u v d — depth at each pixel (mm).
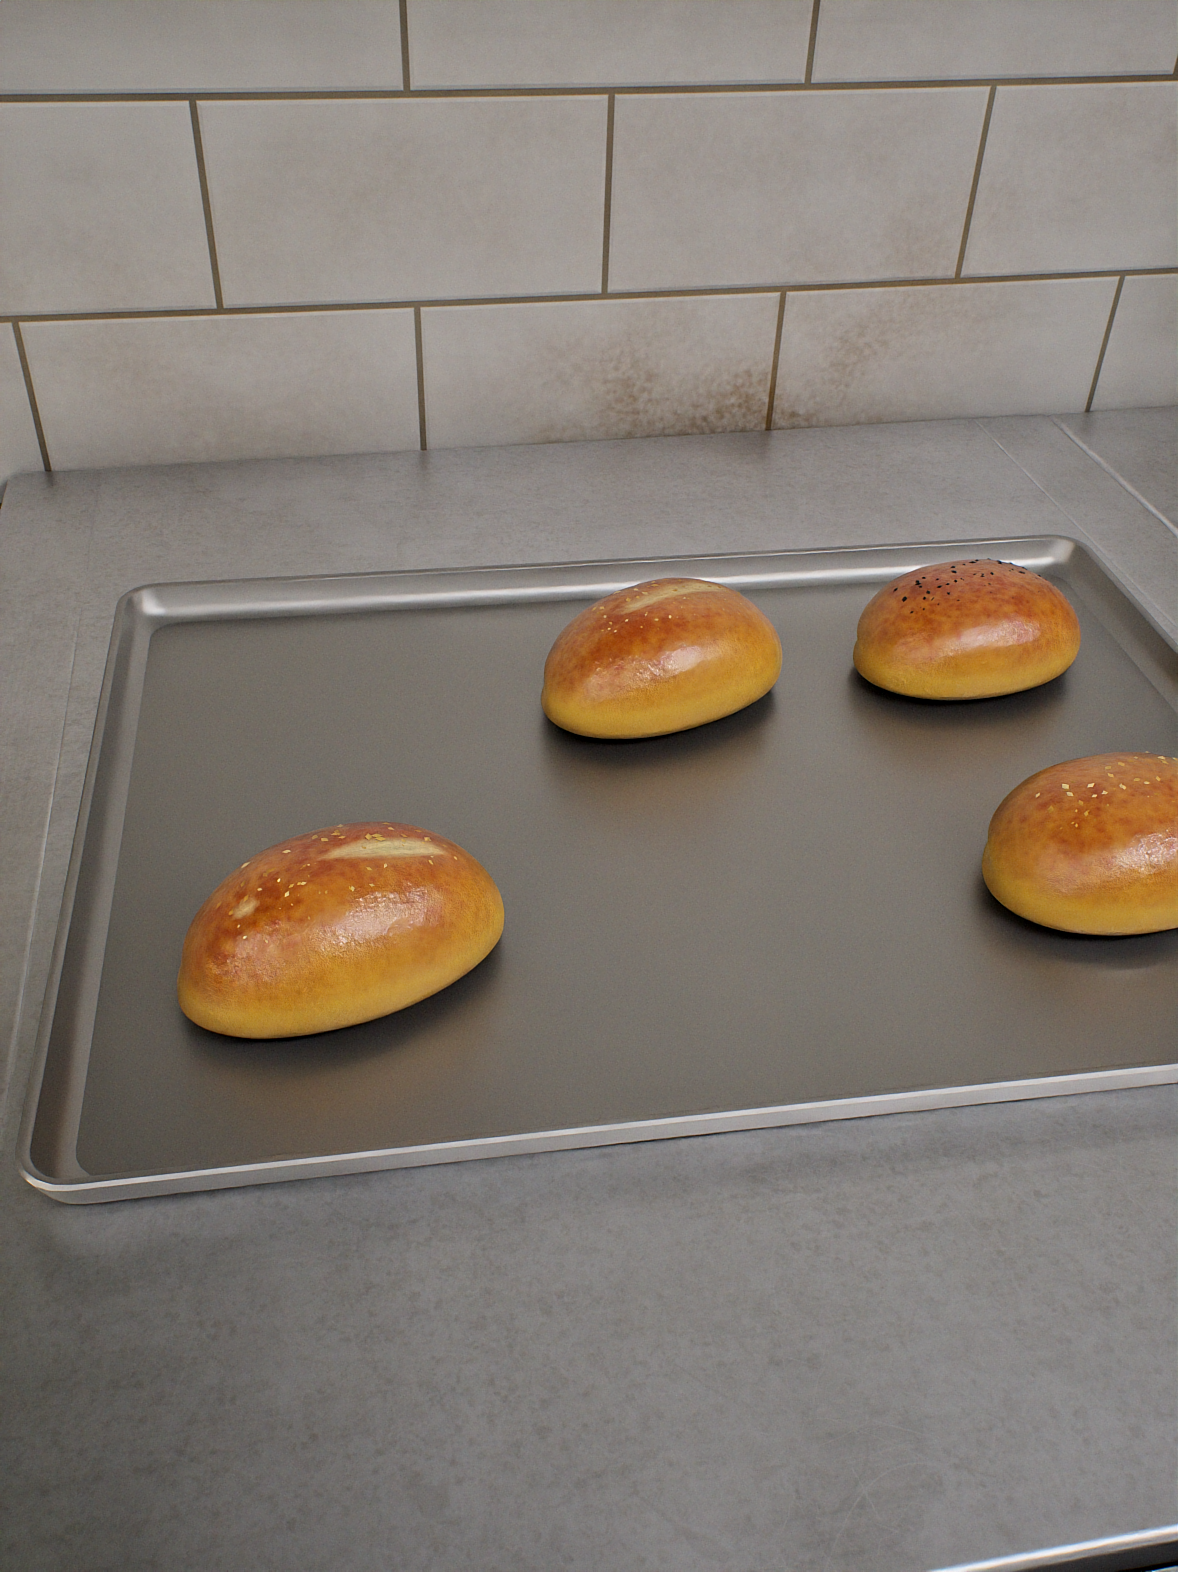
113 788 547
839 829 544
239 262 724
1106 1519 345
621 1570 333
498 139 712
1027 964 489
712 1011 468
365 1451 353
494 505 749
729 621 576
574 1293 388
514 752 577
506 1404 363
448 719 593
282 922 434
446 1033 458
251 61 671
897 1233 406
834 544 725
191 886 509
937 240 787
